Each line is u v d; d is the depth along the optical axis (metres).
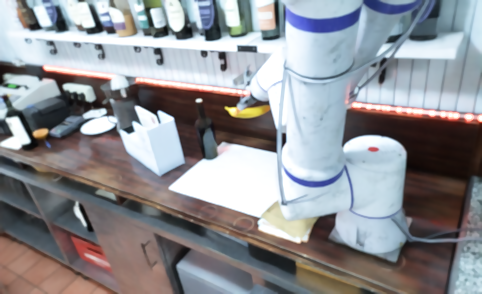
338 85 0.707
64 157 1.826
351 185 0.952
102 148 1.853
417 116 1.259
